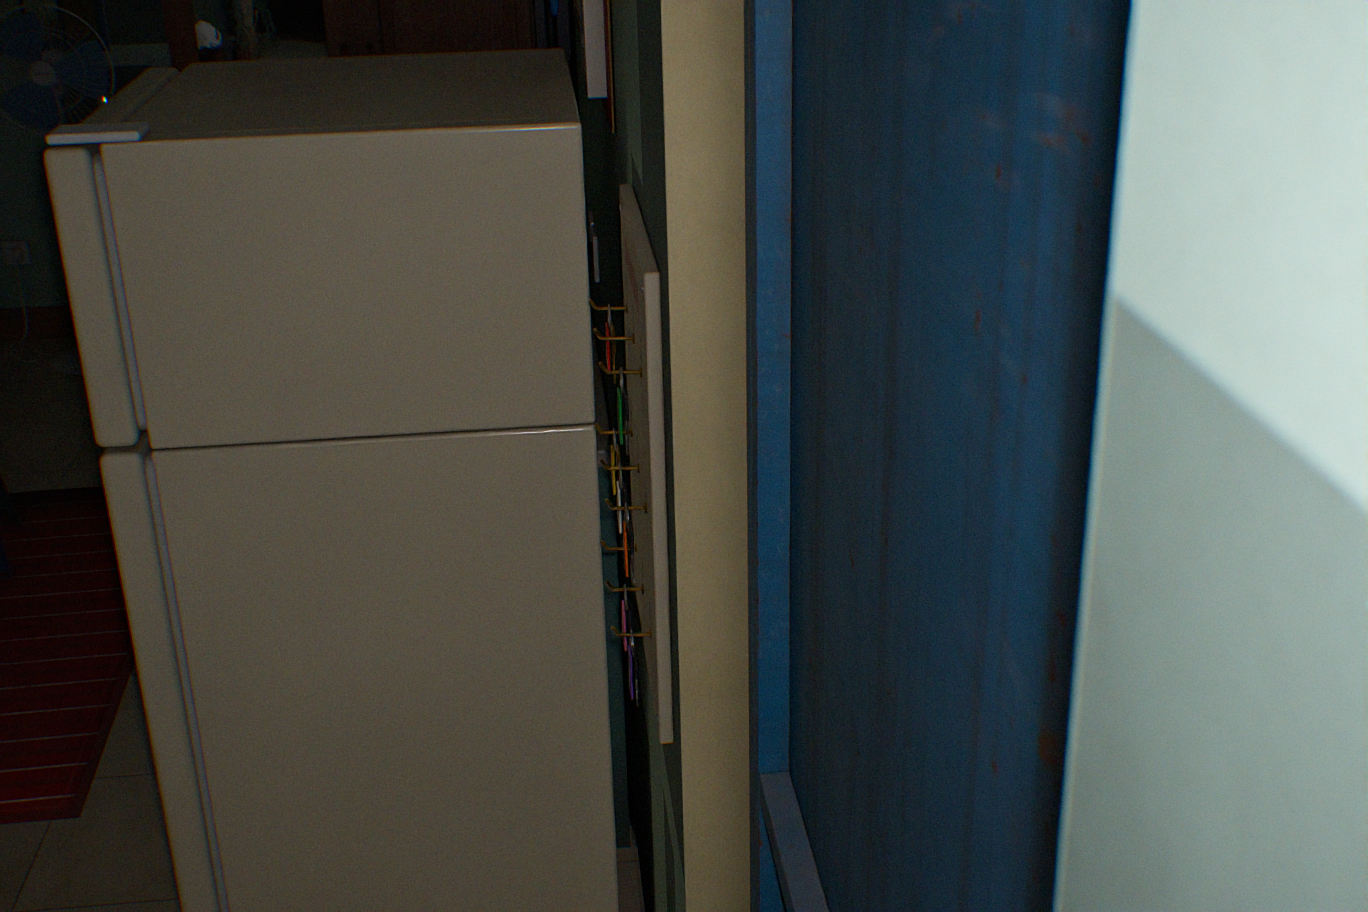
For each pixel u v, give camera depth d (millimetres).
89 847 2935
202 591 1967
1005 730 745
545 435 1931
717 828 1569
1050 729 676
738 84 1284
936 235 817
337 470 1922
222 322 1836
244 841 2117
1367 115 209
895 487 950
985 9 706
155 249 1795
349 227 1807
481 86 2014
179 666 2018
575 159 1803
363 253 1821
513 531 1978
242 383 1867
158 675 2007
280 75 2128
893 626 980
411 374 1884
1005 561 728
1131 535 304
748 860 1589
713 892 1600
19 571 3975
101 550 4074
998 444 728
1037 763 698
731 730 1526
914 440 894
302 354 1860
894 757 1001
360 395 1887
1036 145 647
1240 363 252
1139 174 289
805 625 1329
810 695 1325
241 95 1997
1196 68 262
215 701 2029
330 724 2060
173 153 1755
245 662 2012
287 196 1786
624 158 1861
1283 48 231
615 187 2100
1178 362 276
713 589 1464
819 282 1164
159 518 1936
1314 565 231
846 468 1103
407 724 2071
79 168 1751
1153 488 291
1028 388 677
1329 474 225
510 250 1837
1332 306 222
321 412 1891
